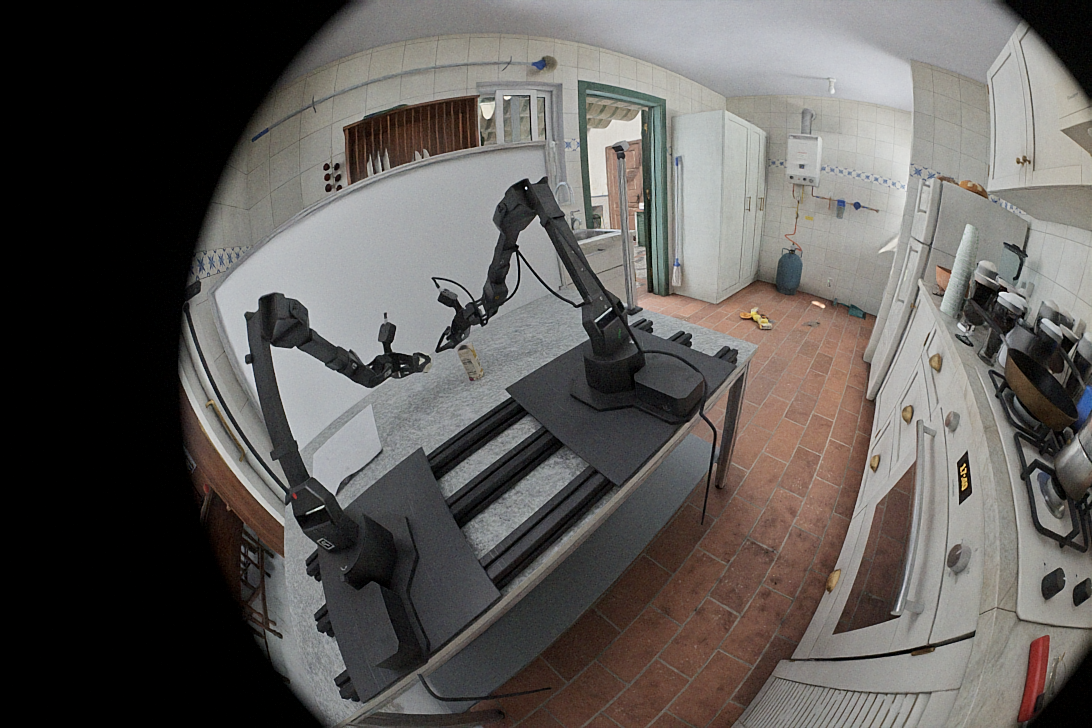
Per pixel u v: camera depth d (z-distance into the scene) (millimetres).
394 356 467
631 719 442
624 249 853
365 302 531
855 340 2312
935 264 986
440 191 609
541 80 1022
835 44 787
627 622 752
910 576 275
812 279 3110
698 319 2578
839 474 1234
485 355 780
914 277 1099
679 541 1024
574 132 1435
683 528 1071
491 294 556
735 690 532
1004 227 607
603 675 576
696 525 1081
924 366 785
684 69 1621
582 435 475
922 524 388
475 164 661
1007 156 329
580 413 519
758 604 795
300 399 356
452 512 333
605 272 1560
